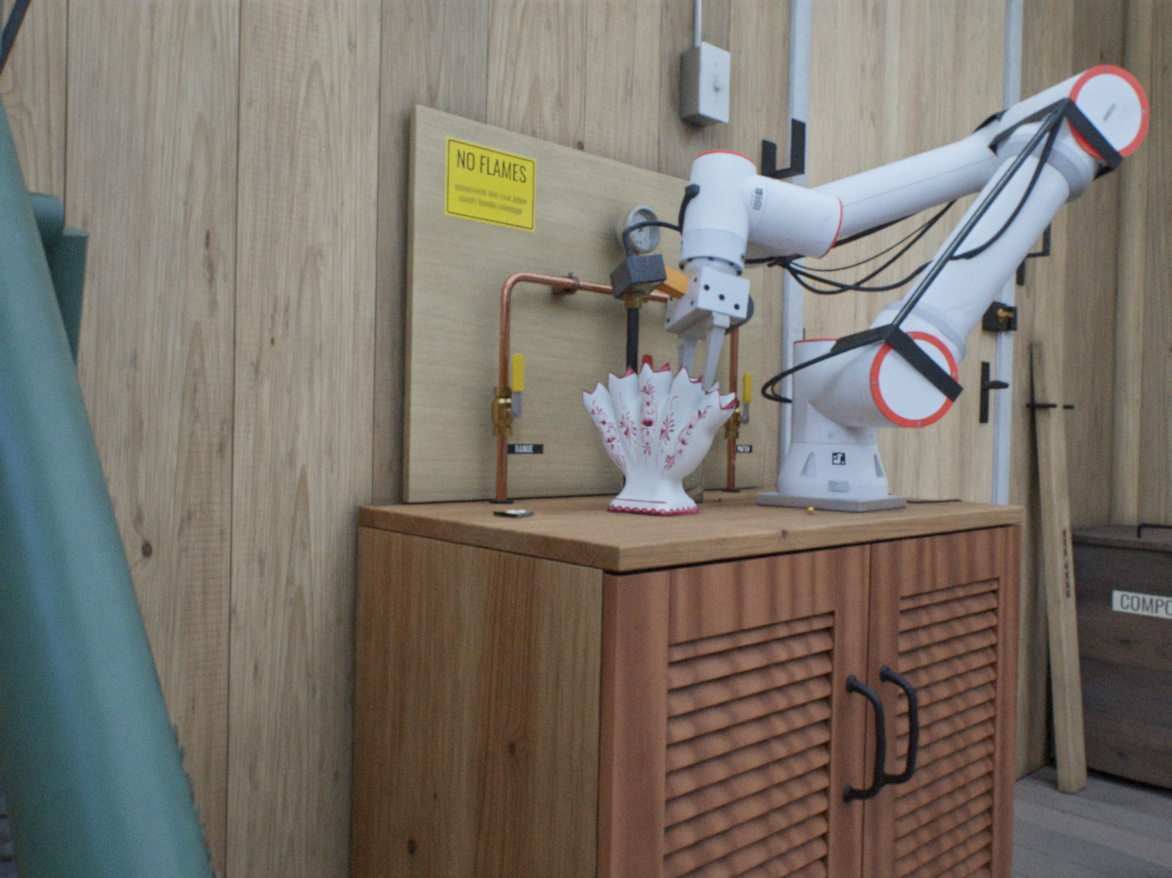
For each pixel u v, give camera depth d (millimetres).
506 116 1335
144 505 1022
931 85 2136
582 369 1408
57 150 957
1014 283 2412
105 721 182
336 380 1170
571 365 1394
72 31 963
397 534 1116
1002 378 2389
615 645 855
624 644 862
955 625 1305
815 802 1085
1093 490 2845
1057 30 2584
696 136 1605
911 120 2081
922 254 2129
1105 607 2529
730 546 957
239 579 1094
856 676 1126
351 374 1183
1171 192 2830
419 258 1214
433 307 1231
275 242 1113
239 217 1083
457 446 1262
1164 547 2418
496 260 1297
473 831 1006
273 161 1108
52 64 952
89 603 196
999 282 1197
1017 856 2079
